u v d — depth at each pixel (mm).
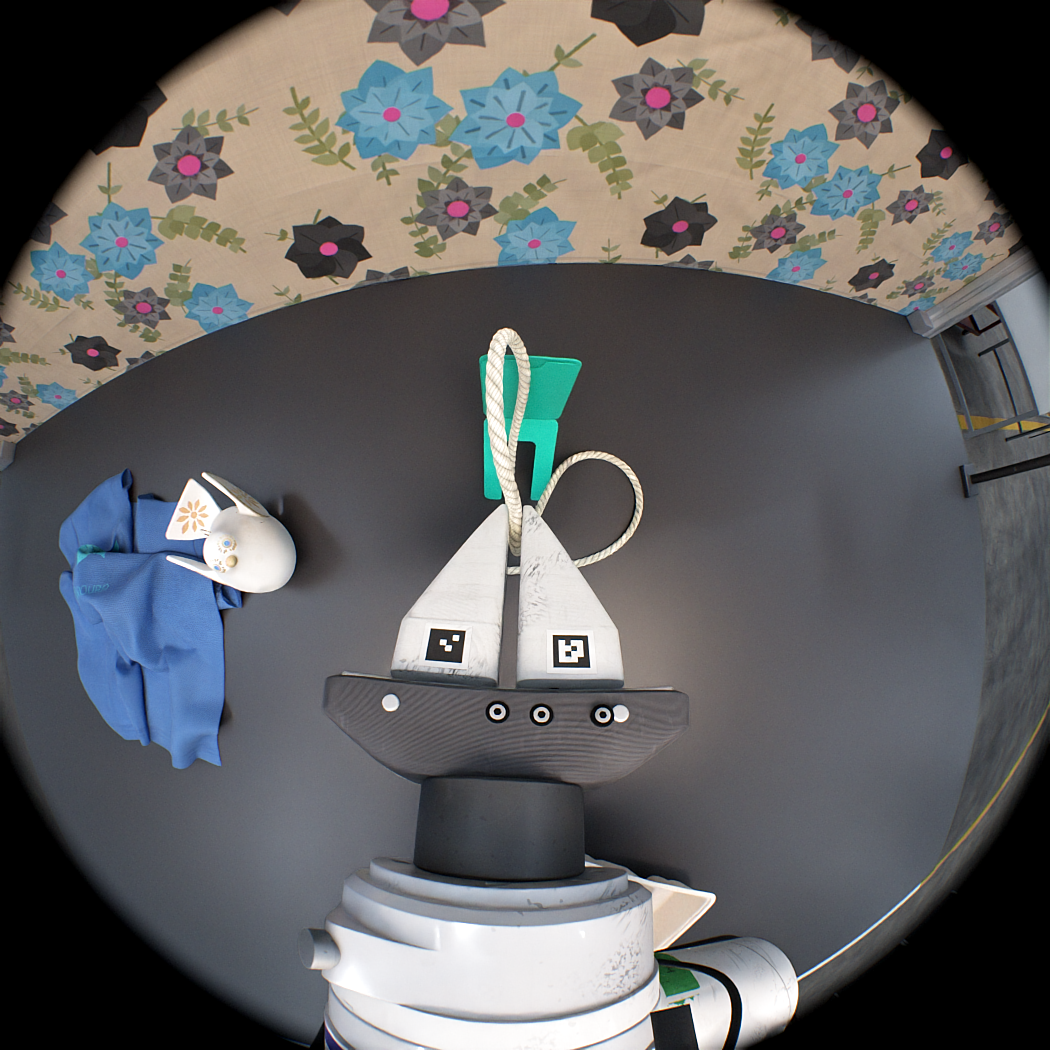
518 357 183
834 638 348
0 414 207
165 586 290
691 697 329
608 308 375
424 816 90
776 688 336
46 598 271
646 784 315
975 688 363
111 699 249
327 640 312
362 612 318
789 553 356
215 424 327
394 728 105
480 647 135
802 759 328
